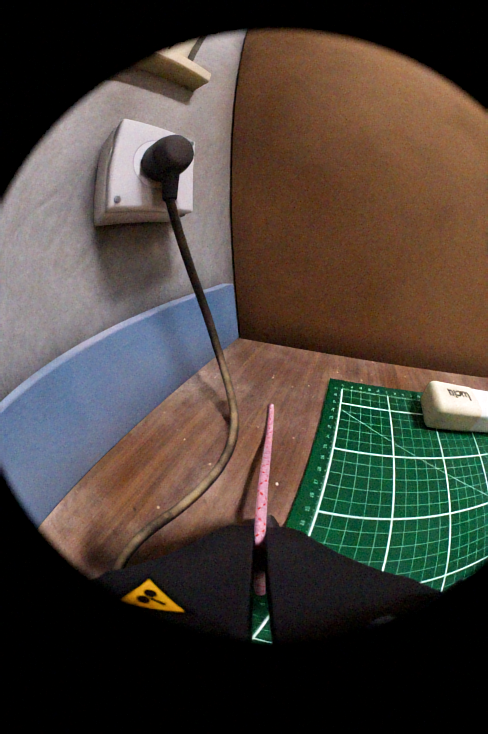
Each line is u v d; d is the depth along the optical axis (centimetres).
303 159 16.2
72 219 5.3
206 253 21.2
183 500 7.0
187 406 15.4
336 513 6.9
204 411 15.1
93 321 9.6
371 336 23.7
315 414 14.9
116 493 6.0
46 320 5.4
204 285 22.2
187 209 12.3
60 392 5.7
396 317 21.2
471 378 15.7
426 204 13.2
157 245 14.2
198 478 9.2
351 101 8.4
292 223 21.1
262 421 14.4
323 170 16.2
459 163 7.3
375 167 13.6
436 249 15.2
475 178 7.0
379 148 11.9
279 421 14.3
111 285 10.7
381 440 11.3
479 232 10.8
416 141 8.8
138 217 9.7
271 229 22.4
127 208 7.4
